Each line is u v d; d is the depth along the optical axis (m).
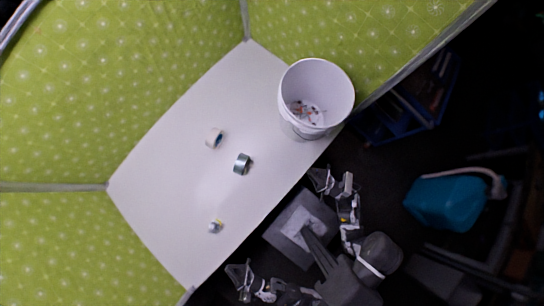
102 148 0.745
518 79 1.935
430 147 1.682
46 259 0.355
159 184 0.922
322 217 1.121
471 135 1.711
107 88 0.582
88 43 0.407
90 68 0.469
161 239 0.871
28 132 0.369
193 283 0.831
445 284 0.947
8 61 0.213
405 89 0.905
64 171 0.600
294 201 1.139
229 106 0.997
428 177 1.398
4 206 0.301
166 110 0.987
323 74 0.736
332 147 1.680
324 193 0.569
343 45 0.635
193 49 0.822
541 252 0.834
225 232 0.882
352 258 1.501
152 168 0.937
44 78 0.341
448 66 0.936
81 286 0.406
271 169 0.938
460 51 1.947
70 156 0.595
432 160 1.657
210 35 0.838
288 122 0.729
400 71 0.504
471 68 1.899
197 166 0.940
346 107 0.680
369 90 0.720
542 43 1.609
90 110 0.571
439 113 0.877
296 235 1.067
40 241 0.374
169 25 0.618
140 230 0.876
